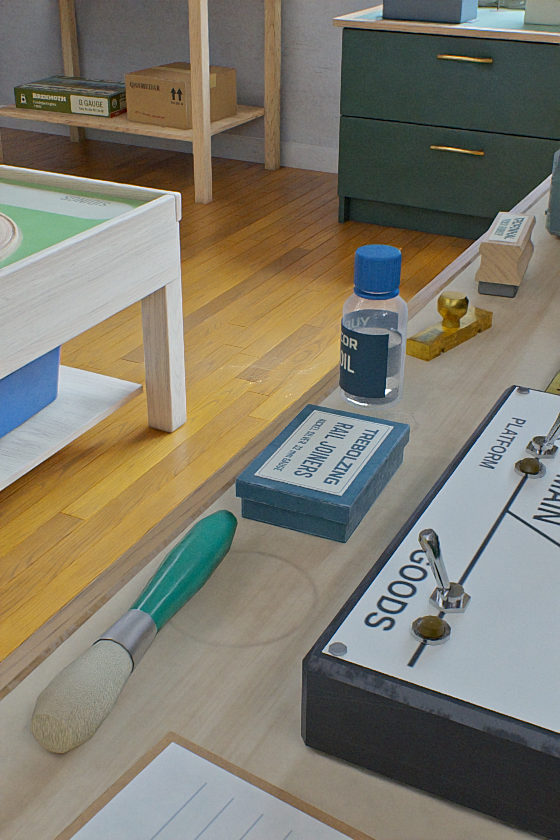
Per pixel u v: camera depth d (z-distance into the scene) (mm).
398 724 286
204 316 2705
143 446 2104
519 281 622
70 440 1950
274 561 392
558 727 270
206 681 335
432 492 371
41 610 1643
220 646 349
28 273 1632
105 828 278
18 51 4398
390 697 284
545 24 2985
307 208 3550
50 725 298
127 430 2163
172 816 282
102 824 279
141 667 340
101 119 3730
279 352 2511
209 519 388
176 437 2138
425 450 467
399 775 294
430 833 283
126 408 2249
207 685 333
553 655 295
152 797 288
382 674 288
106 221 1882
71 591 1686
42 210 1938
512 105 2984
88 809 286
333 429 444
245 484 408
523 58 2918
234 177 3889
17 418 1955
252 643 351
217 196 3669
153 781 293
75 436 1961
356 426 447
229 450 2092
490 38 2956
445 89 3052
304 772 302
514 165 3051
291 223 3403
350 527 404
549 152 2990
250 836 276
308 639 353
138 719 320
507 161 3055
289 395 2309
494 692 282
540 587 322
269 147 3949
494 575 328
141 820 281
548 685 284
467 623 307
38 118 3773
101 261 1795
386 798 293
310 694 297
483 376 534
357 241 3247
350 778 300
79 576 1722
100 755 307
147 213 1887
